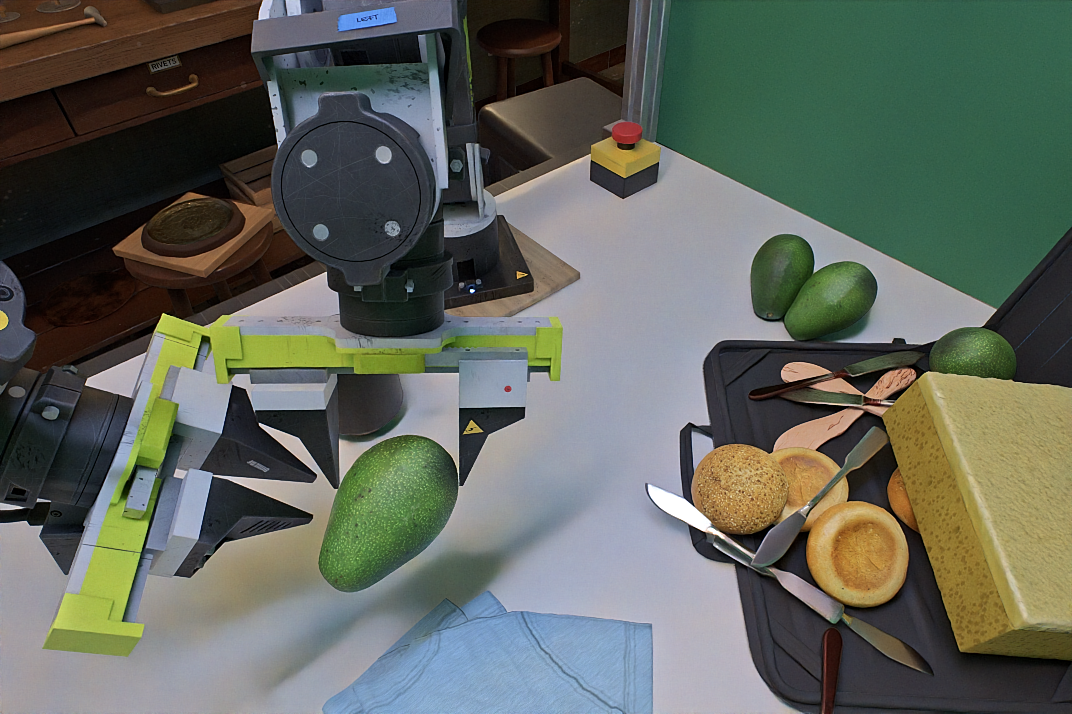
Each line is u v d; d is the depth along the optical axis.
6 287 0.261
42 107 1.386
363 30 0.263
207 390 0.368
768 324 0.737
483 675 0.466
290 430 0.371
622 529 0.563
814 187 0.855
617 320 0.746
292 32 0.265
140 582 0.302
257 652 0.496
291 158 0.258
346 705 0.453
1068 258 0.590
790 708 0.463
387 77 0.285
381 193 0.264
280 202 0.263
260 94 2.273
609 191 0.930
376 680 0.466
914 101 0.713
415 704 0.453
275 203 0.263
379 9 0.265
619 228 0.870
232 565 0.546
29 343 0.257
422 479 0.380
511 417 0.381
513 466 0.610
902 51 0.700
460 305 0.749
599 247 0.842
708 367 0.681
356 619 0.513
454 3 0.266
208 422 0.356
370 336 0.347
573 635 0.494
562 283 0.778
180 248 1.410
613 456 0.616
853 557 0.495
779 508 0.515
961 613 0.454
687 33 0.894
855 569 0.493
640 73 0.938
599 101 1.486
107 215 2.151
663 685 0.475
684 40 0.903
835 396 0.632
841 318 0.678
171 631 0.509
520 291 0.760
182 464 0.370
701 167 0.974
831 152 0.814
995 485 0.459
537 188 0.942
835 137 0.801
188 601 0.525
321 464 0.388
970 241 0.736
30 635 0.508
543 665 0.475
